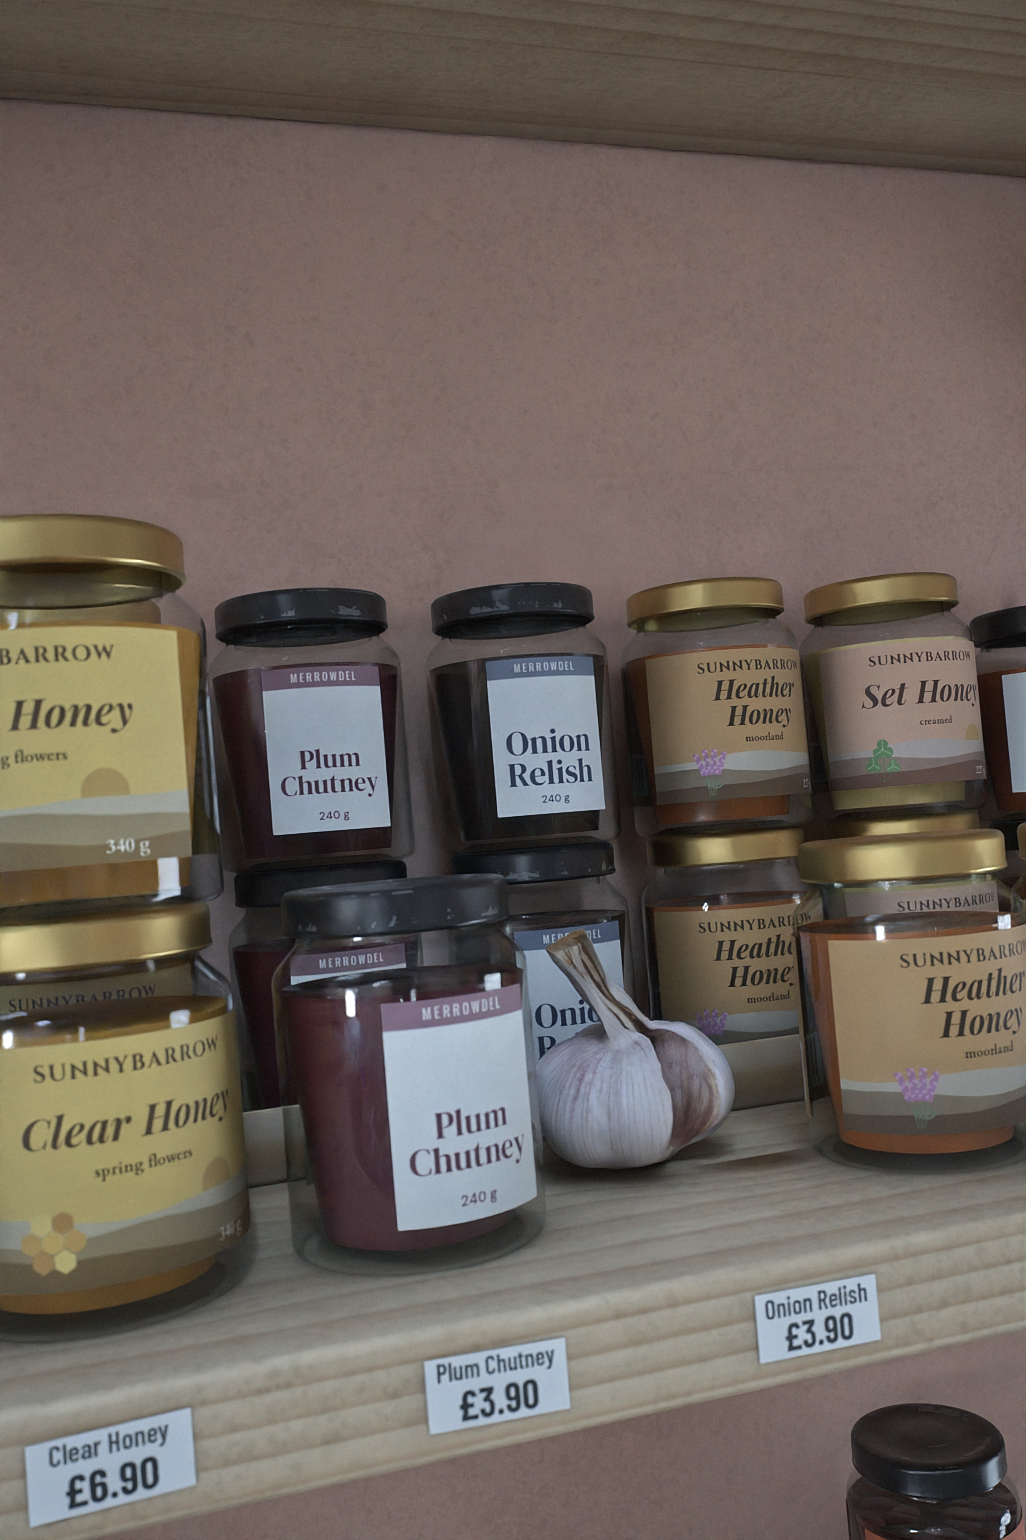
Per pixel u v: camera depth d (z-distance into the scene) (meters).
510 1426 0.276
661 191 0.549
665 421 0.544
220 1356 0.268
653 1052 0.371
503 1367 0.276
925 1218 0.318
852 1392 0.542
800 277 0.566
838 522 0.564
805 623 0.557
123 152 0.487
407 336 0.514
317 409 0.502
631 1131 0.359
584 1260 0.308
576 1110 0.364
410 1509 0.488
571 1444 0.507
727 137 0.543
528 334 0.528
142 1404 0.256
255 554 0.492
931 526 0.577
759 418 0.556
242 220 0.498
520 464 0.524
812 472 0.562
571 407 0.532
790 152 0.559
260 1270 0.319
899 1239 0.306
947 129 0.551
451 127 0.518
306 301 0.503
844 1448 0.540
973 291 0.591
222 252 0.495
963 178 0.593
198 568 0.486
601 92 0.501
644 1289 0.288
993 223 0.596
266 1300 0.298
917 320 0.582
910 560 0.573
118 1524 0.253
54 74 0.462
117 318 0.483
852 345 0.571
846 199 0.575
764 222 0.562
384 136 0.516
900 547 0.572
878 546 0.569
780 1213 0.331
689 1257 0.304
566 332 0.533
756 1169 0.372
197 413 0.489
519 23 0.454
